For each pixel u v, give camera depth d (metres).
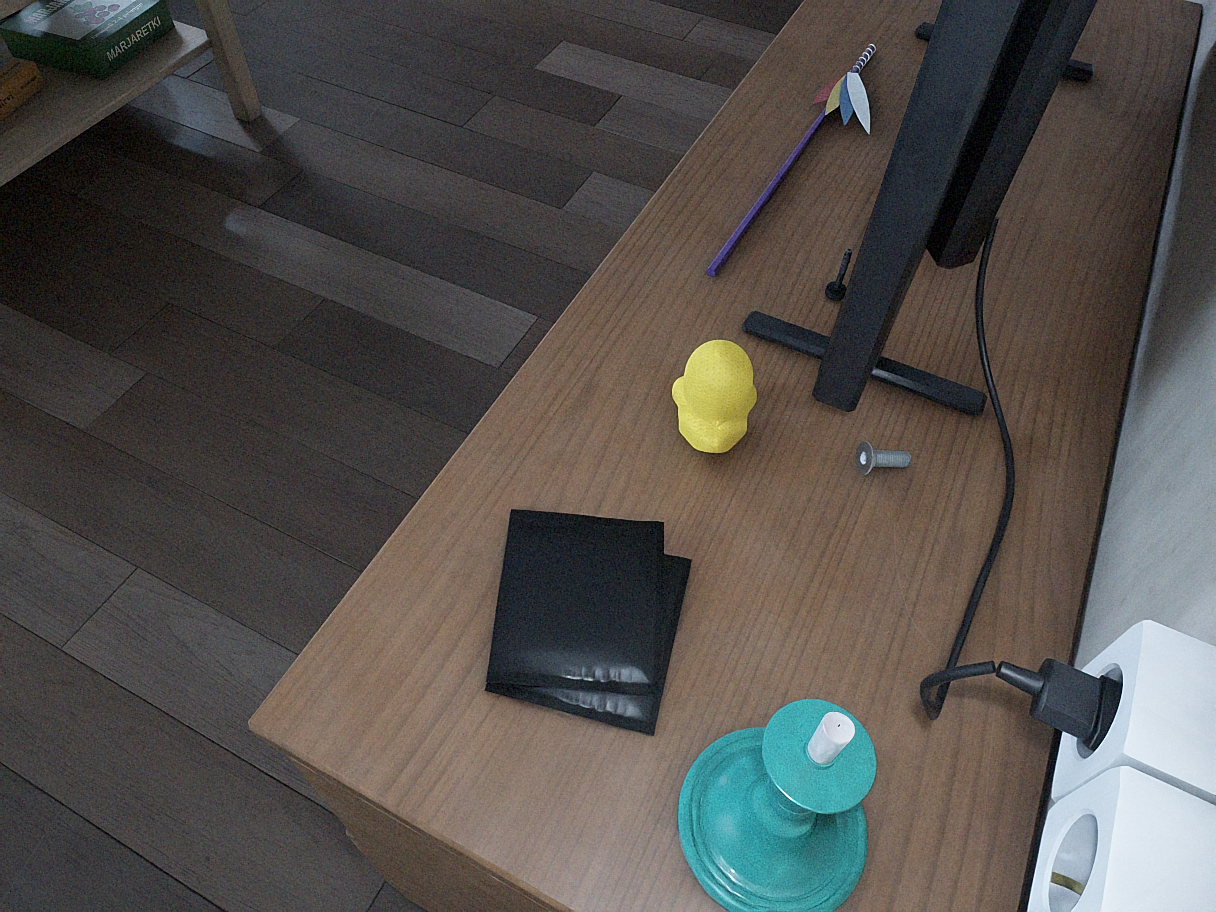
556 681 0.510
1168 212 0.788
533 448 0.626
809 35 0.976
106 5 1.578
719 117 0.878
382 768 0.491
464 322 1.426
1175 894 0.283
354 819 0.590
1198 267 0.630
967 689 0.524
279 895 0.920
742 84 0.914
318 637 0.537
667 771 0.492
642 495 0.604
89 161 1.663
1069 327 0.709
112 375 1.345
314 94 1.812
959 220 0.563
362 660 0.528
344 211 1.589
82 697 1.043
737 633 0.543
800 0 2.086
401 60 1.896
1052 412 0.655
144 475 1.235
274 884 0.926
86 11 1.564
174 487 1.224
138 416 1.298
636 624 0.531
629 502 0.600
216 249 1.521
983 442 0.637
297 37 1.945
